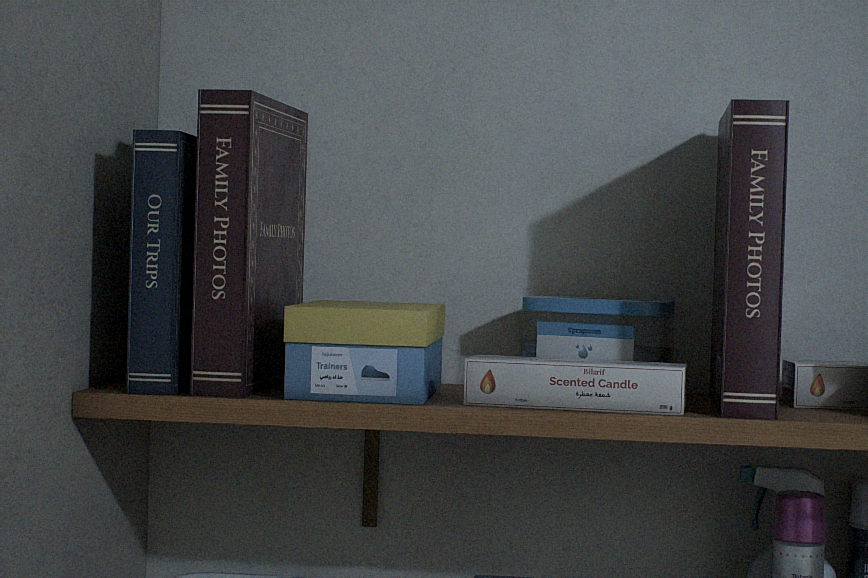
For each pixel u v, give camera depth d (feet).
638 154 5.616
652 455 5.630
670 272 5.612
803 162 5.556
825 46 5.541
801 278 5.564
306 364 4.891
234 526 5.794
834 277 5.552
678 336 5.613
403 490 5.726
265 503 5.781
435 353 5.284
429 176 5.696
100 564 5.276
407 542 5.728
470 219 5.683
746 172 4.726
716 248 5.357
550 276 5.657
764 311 4.727
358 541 5.747
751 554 5.600
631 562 5.645
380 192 5.715
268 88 5.751
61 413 4.844
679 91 5.597
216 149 4.914
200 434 5.801
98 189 5.128
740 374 4.739
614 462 5.645
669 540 5.630
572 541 5.666
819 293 5.559
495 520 5.693
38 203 4.588
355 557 5.749
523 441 5.678
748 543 5.601
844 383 5.141
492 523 5.695
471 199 5.681
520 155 5.660
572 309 5.259
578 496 5.661
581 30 5.629
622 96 5.618
